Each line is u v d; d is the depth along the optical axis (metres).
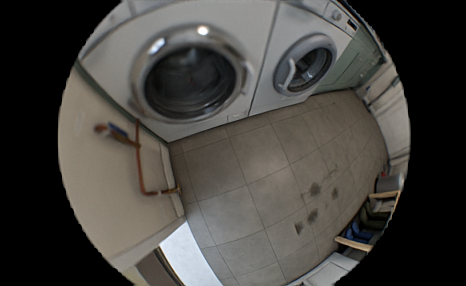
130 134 0.371
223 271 0.438
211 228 0.566
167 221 0.396
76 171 0.087
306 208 0.617
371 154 0.782
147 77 0.246
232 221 0.590
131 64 0.203
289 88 0.590
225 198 0.641
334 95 1.039
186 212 0.592
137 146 0.358
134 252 0.140
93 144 0.167
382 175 0.643
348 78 0.747
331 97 1.016
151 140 0.550
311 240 0.518
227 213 0.608
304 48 0.311
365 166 0.727
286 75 0.444
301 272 0.397
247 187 0.670
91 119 0.166
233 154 0.741
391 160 0.697
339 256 0.337
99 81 0.166
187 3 0.131
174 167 0.690
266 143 0.776
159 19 0.139
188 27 0.180
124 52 0.160
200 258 0.473
